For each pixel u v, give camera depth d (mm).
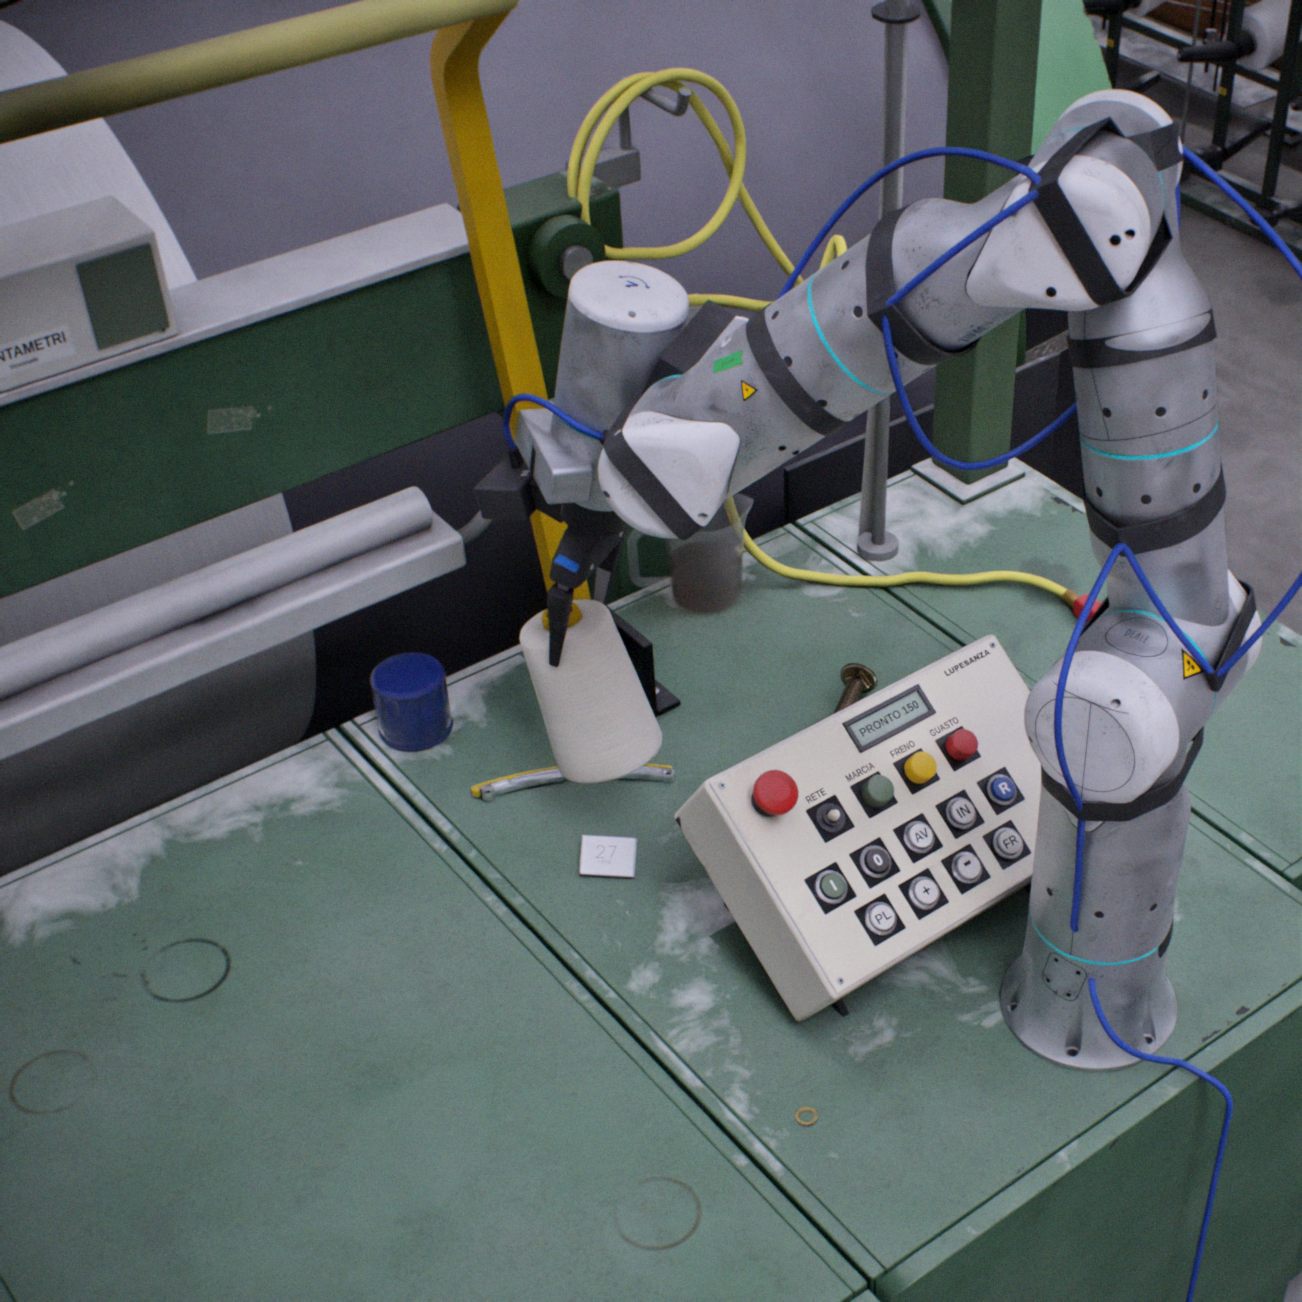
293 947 1846
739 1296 1568
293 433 1945
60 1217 1615
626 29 2463
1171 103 5614
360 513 1982
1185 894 1916
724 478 1504
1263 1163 1965
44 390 1744
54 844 2508
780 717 2109
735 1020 1786
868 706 1790
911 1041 1770
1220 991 1821
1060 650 2204
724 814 1703
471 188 1842
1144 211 1306
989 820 1795
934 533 2373
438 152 2363
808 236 2551
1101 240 1297
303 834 1962
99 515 1854
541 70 2419
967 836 1781
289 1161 1661
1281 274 4840
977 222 1343
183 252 2253
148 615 1865
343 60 2363
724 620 2237
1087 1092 1729
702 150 2478
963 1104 1717
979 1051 1762
